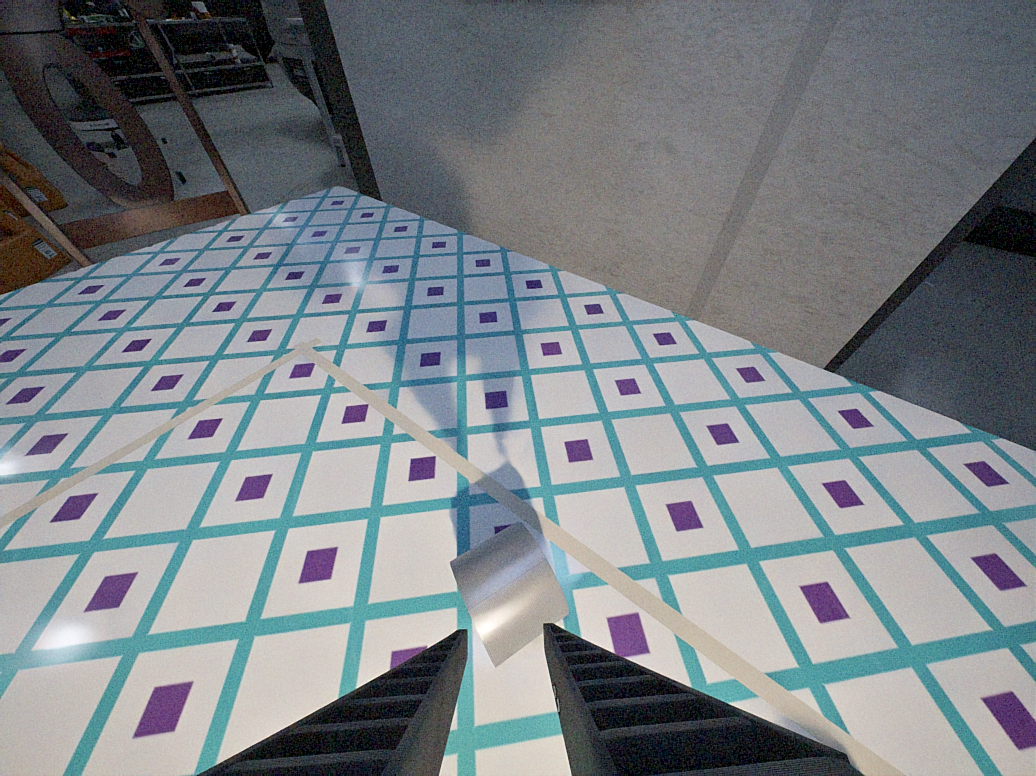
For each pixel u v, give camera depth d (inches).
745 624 9.02
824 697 8.06
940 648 8.66
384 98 39.07
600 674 3.43
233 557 10.08
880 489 11.51
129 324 17.30
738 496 11.35
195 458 12.25
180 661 8.48
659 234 29.40
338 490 11.47
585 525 10.72
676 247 29.18
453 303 18.50
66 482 11.61
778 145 21.54
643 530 10.62
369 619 9.08
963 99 16.57
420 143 39.81
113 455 12.31
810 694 8.10
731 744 2.24
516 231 38.90
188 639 8.77
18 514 10.87
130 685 8.17
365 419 13.40
